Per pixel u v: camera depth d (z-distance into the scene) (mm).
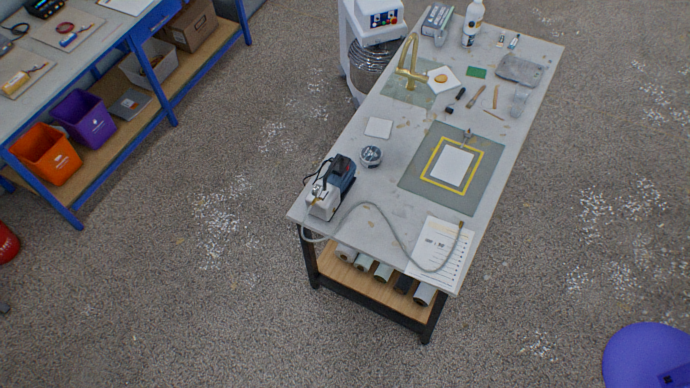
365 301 2646
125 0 2905
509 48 2645
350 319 2765
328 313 2788
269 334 2735
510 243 2983
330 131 3492
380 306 2629
